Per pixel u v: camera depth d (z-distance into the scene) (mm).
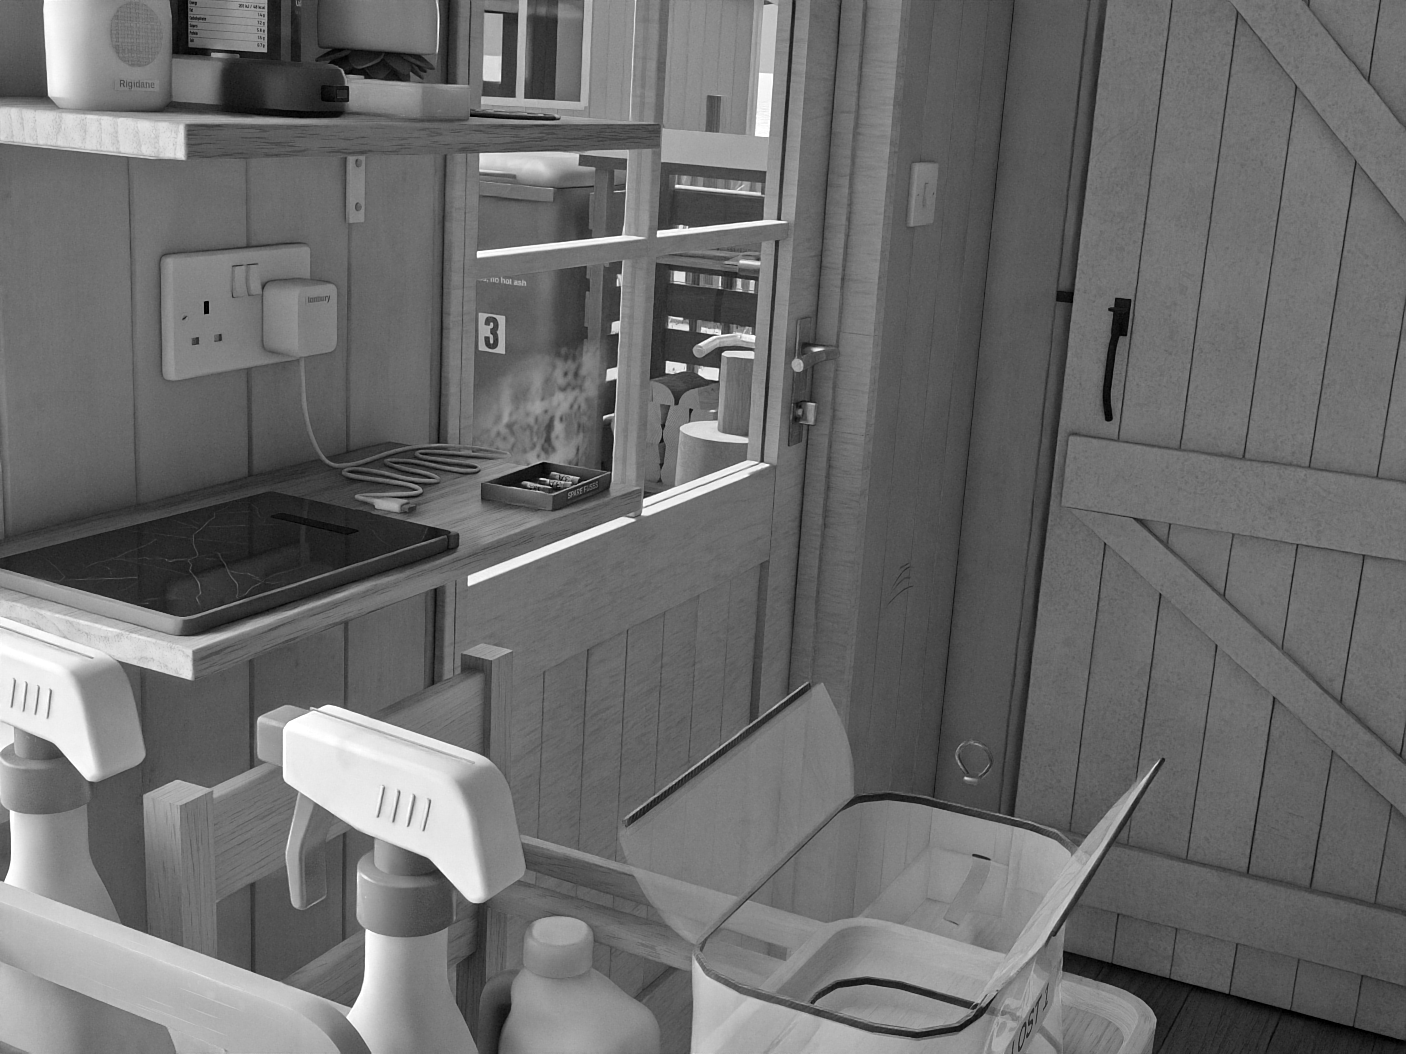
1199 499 2568
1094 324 2602
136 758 636
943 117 2454
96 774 622
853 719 2546
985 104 2601
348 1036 524
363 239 1367
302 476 1302
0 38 1036
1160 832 2719
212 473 1261
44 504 1127
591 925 1296
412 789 554
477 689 1291
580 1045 1139
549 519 1224
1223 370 2535
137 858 1260
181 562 1036
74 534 1117
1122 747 2718
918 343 2520
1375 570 2500
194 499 1219
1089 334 2608
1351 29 2370
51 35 913
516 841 564
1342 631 2538
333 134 949
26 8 1049
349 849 1489
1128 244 2557
